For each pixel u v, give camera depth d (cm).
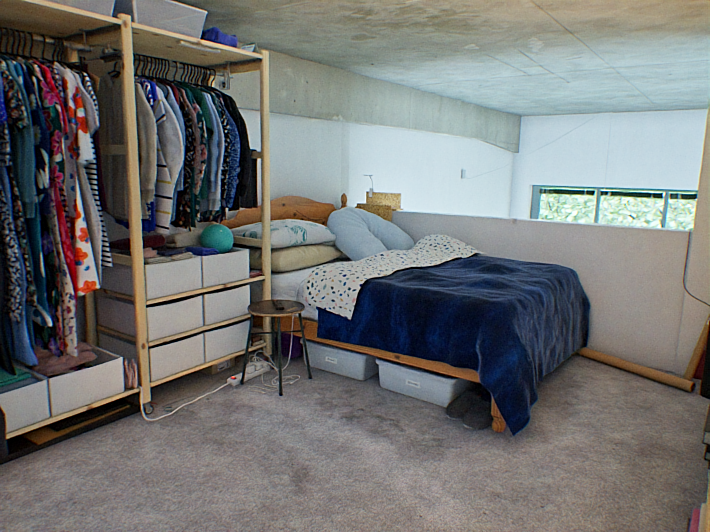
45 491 202.4
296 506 196.1
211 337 293.2
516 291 276.7
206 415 266.0
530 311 268.0
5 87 200.3
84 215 236.7
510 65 409.6
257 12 279.7
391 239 402.2
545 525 188.0
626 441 247.6
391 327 277.7
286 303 308.0
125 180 263.2
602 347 358.1
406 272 307.8
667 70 418.5
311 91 411.0
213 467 220.4
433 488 208.6
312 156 431.4
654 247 332.4
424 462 227.0
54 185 213.9
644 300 339.6
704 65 396.6
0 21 229.9
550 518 191.8
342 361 316.8
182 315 275.1
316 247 364.1
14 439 234.4
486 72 440.8
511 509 196.5
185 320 277.2
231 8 273.4
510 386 238.3
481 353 244.2
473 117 658.6
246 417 264.7
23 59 215.2
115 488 205.0
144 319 256.7
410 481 213.0
